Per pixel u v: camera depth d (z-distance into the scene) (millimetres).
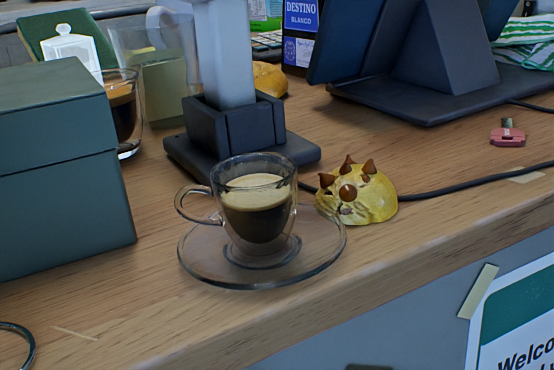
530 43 594
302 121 493
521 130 427
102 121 286
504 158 384
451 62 486
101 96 281
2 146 270
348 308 283
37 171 283
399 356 407
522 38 600
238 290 274
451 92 486
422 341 414
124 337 250
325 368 370
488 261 418
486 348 462
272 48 713
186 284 282
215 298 270
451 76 484
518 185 346
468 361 455
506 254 426
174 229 336
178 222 343
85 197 300
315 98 552
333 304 276
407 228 312
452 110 451
